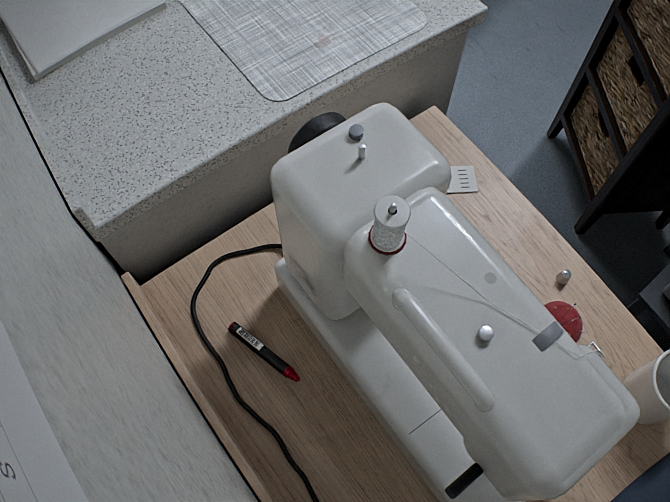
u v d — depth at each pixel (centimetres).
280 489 65.5
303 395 70.2
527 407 40.9
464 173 83.1
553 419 40.5
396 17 77.8
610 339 72.6
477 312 44.1
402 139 50.9
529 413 40.7
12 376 16.2
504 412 40.9
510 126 180.3
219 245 78.8
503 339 43.1
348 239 47.5
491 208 80.9
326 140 51.0
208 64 74.5
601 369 42.6
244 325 74.0
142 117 71.0
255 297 75.6
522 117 181.9
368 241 46.7
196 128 70.0
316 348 72.7
